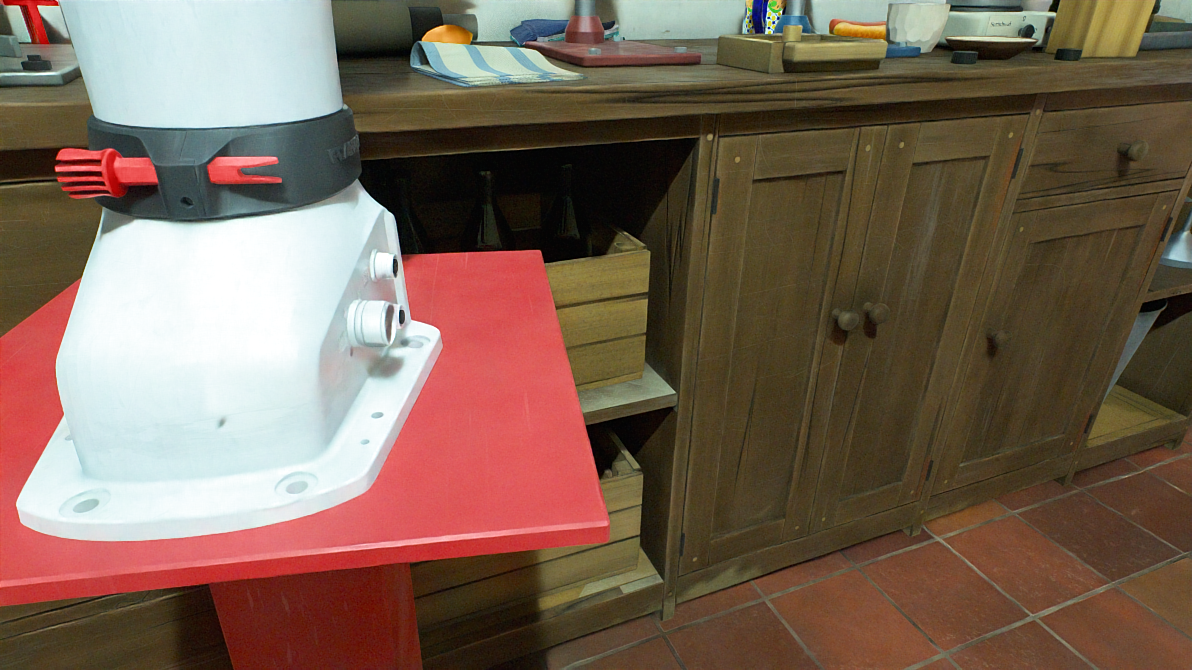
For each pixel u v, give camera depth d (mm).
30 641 762
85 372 282
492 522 292
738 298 959
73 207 614
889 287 1066
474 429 352
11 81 624
